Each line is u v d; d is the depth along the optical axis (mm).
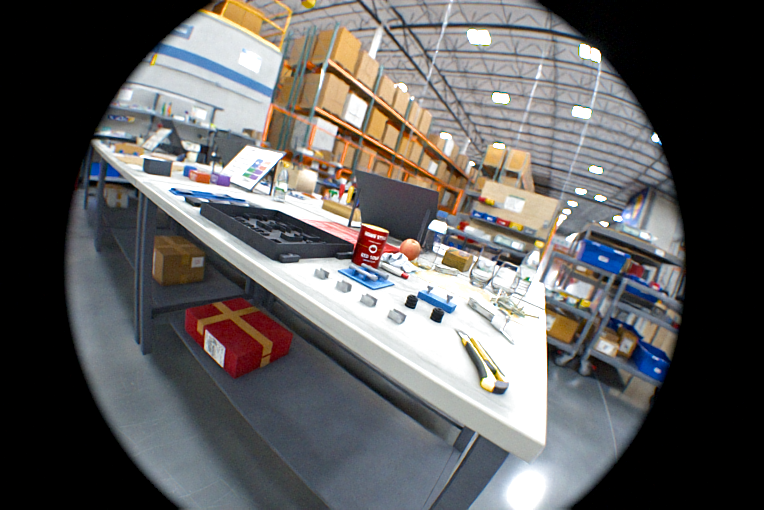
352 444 937
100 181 1789
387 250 1002
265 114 6152
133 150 1771
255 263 539
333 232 1024
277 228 849
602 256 2268
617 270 2205
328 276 575
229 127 5614
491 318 625
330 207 1746
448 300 609
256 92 5748
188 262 1593
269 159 1608
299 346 1402
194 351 1118
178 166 1804
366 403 1158
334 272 630
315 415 1015
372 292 579
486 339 518
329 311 438
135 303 1211
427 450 999
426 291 648
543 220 3856
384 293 595
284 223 970
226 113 5432
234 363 1036
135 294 1198
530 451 282
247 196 1359
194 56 4419
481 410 312
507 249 3477
